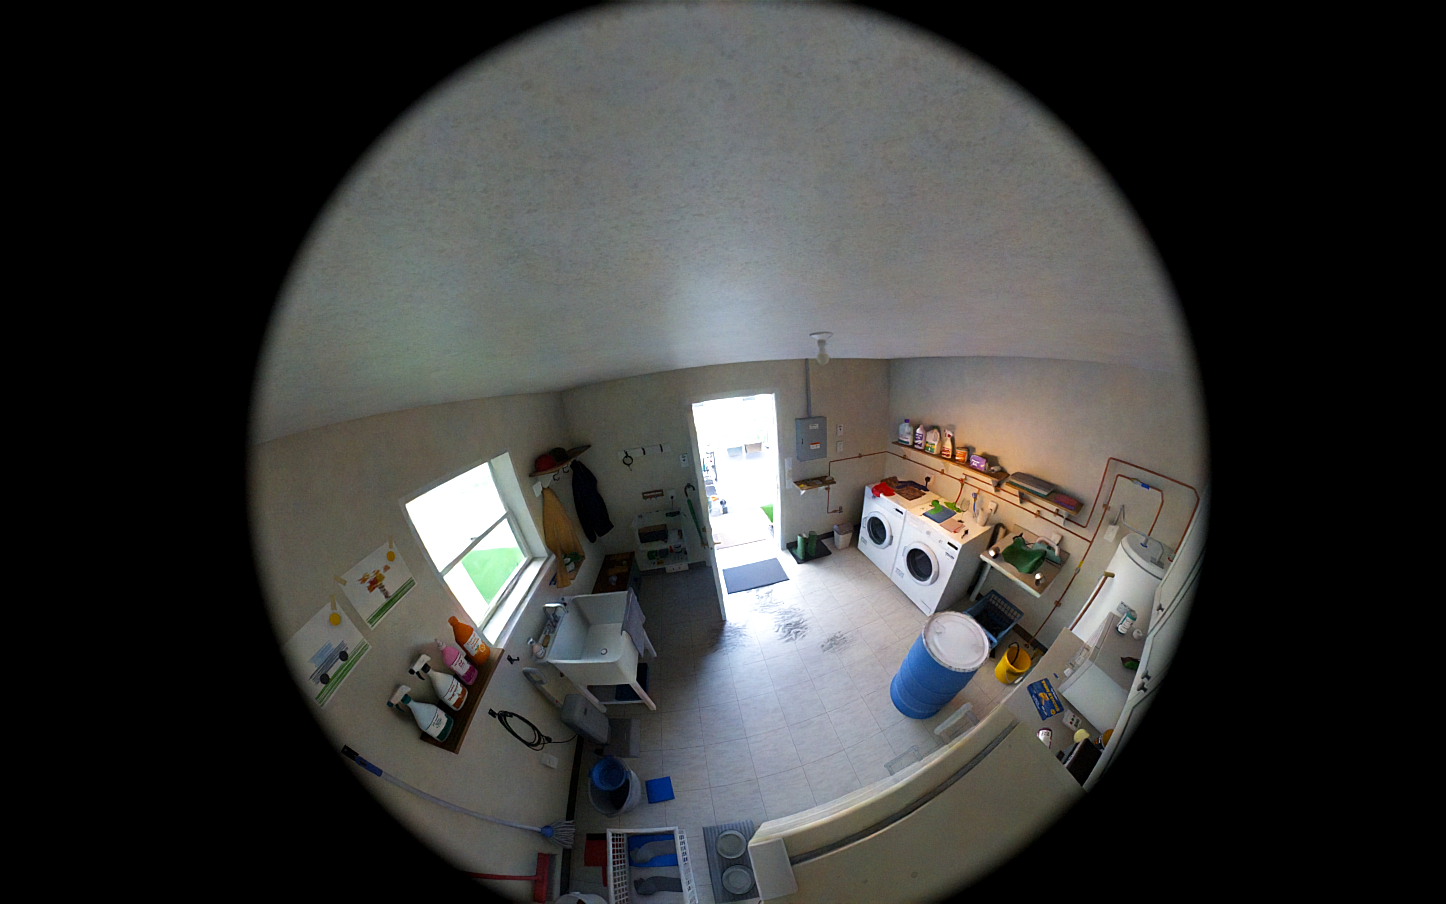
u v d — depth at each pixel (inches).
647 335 30.42
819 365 103.29
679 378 95.27
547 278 10.21
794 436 111.44
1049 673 18.51
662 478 106.49
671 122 3.22
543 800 21.33
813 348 64.76
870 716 47.48
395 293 4.64
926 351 64.72
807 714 52.77
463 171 2.21
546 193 4.59
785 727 50.22
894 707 47.61
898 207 6.57
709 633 85.96
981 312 18.51
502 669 33.03
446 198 2.65
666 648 80.19
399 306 5.52
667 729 51.74
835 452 117.90
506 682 32.37
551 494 68.01
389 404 17.50
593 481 96.24
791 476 115.34
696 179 5.78
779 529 126.26
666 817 28.22
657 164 4.78
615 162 4.29
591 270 10.97
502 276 8.22
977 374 64.67
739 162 5.08
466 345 14.31
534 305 12.87
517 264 7.86
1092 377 26.50
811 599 95.64
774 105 2.80
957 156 2.91
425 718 11.23
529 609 49.11
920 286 15.33
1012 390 52.81
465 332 12.10
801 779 35.80
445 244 4.31
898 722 43.12
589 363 42.38
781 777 37.15
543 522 65.29
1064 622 33.64
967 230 6.58
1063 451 38.80
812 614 88.29
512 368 28.20
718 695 62.16
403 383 14.40
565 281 11.26
